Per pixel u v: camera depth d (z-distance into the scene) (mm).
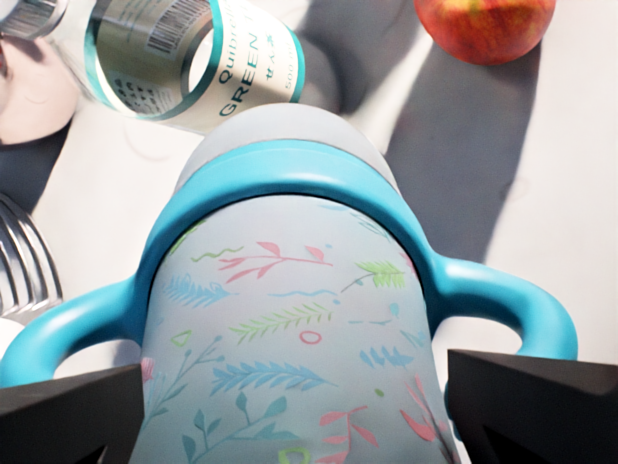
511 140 411
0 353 322
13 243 514
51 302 541
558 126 401
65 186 540
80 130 537
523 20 364
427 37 433
